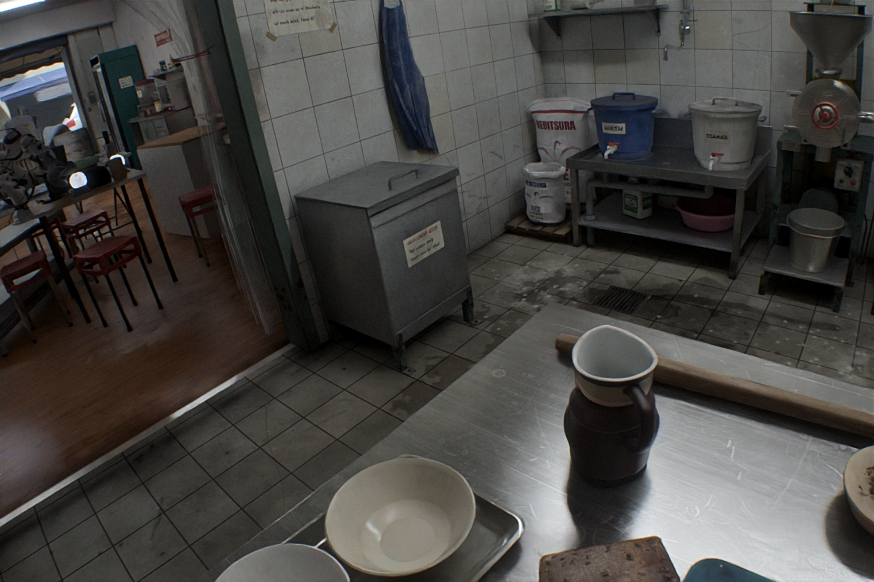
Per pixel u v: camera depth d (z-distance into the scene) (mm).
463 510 434
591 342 473
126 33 7270
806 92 1789
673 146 2775
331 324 2326
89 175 2867
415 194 1913
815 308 1993
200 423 1964
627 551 343
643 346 453
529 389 626
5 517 1557
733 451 481
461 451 553
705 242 2364
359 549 430
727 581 360
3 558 1387
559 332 722
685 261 2540
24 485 1713
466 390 643
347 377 2114
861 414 446
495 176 3014
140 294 3228
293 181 2074
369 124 2282
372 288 1964
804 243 1950
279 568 404
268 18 1810
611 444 444
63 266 2781
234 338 2530
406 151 2478
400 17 2230
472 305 2316
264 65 1855
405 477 481
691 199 2650
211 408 2043
